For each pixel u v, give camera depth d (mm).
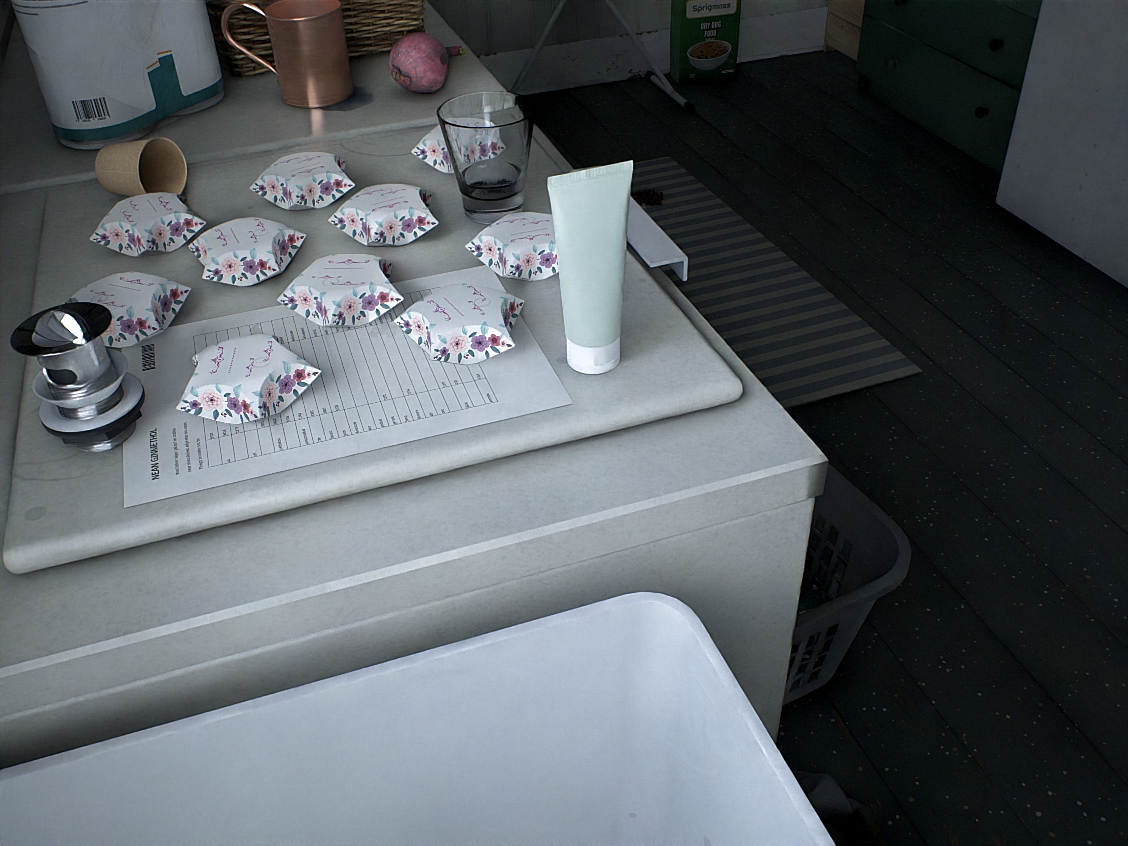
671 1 3740
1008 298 2588
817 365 2368
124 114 1156
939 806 1495
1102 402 2240
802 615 1436
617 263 705
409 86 1245
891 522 1576
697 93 3760
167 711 636
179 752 594
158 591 623
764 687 841
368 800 669
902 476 2069
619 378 742
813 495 723
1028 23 2846
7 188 1097
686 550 711
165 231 904
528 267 843
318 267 815
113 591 624
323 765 638
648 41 3845
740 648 798
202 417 704
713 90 3779
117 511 645
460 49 1287
